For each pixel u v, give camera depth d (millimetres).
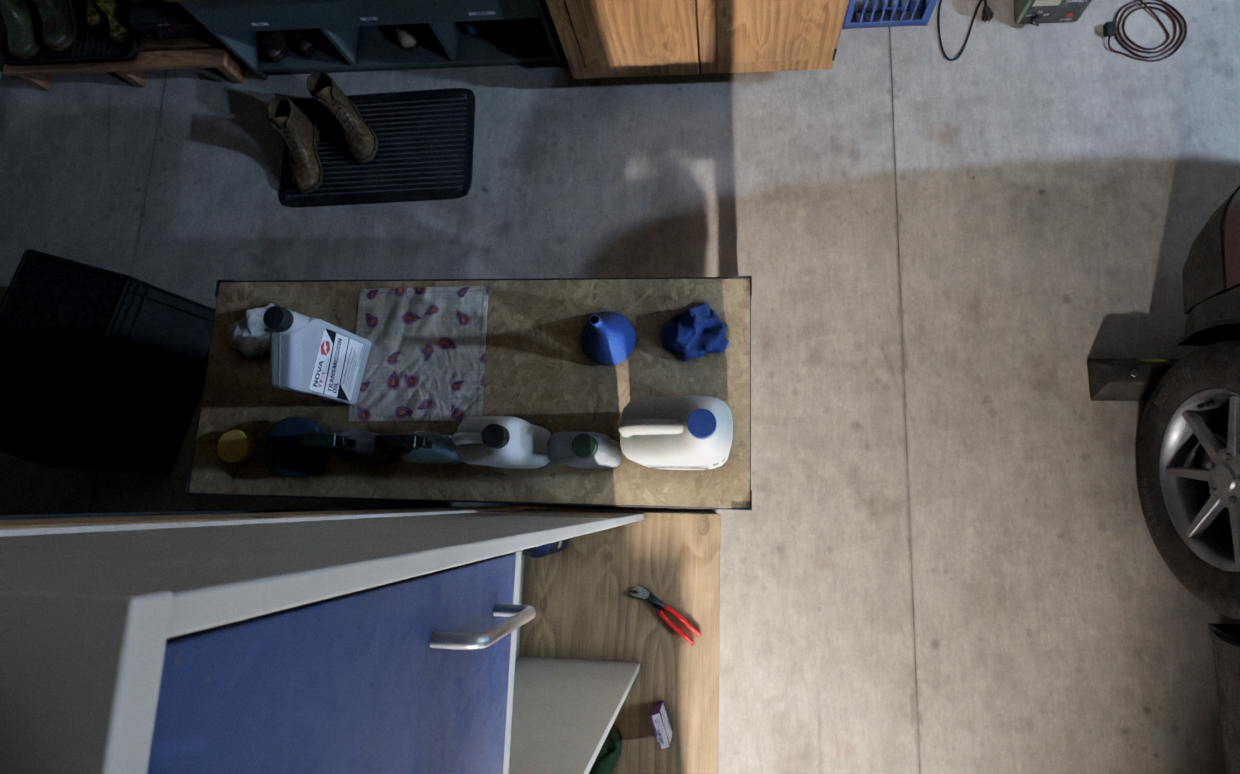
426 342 1370
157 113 2616
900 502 2082
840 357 2182
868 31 2381
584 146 2410
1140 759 1892
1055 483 2047
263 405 1381
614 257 2321
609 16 2029
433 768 471
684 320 1290
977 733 1945
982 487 2066
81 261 2529
